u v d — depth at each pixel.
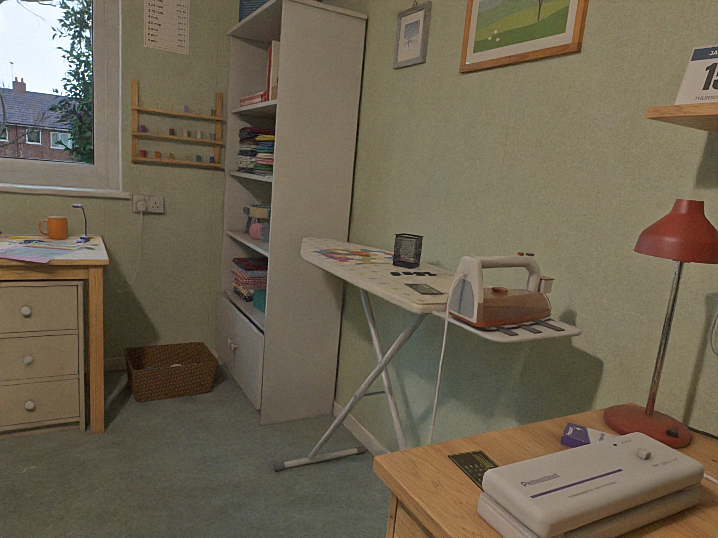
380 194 2.156
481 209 1.626
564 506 0.619
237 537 1.657
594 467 0.712
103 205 2.633
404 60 1.956
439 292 1.317
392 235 2.080
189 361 2.862
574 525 0.619
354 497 1.917
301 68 2.110
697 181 1.064
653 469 0.722
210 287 2.982
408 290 1.324
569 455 0.739
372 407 2.242
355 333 2.366
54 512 1.692
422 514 0.706
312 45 2.112
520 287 1.489
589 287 1.290
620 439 0.802
